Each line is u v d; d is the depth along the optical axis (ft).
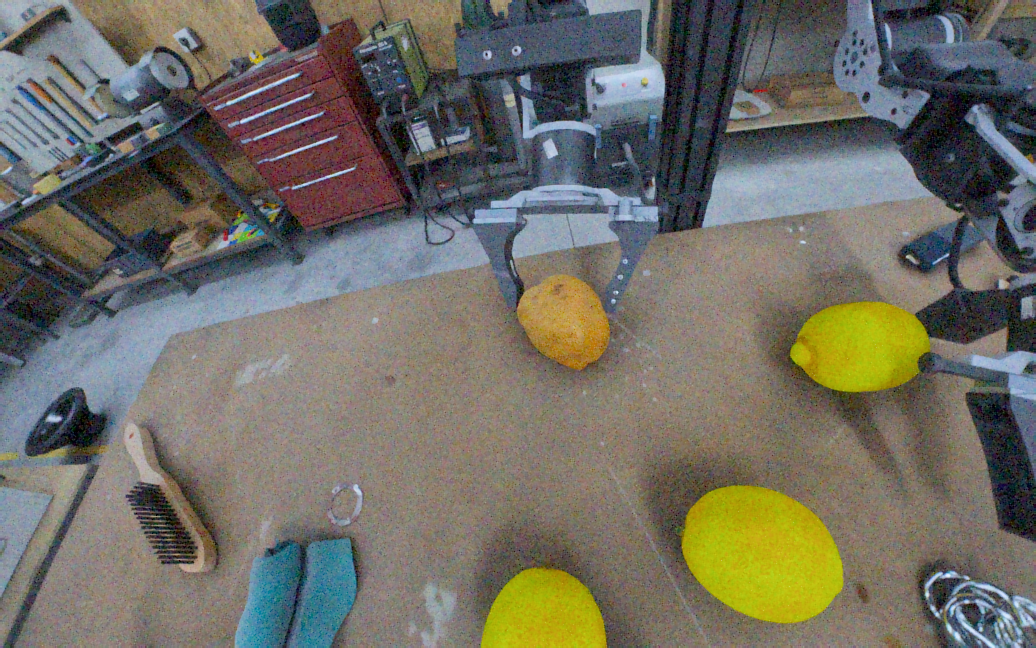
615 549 0.761
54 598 0.891
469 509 0.875
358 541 0.871
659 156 1.470
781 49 5.273
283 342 1.369
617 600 0.700
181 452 1.149
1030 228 0.523
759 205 4.869
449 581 0.782
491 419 1.009
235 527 0.946
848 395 0.834
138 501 0.908
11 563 3.073
